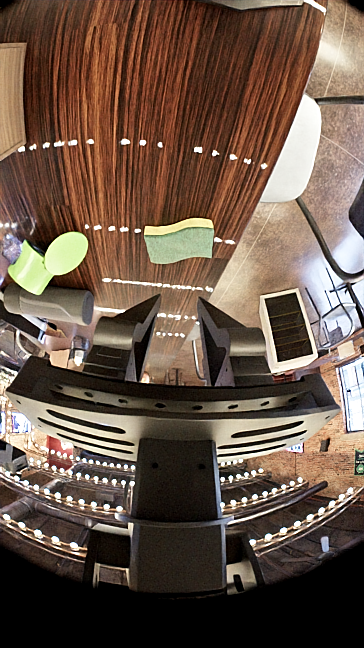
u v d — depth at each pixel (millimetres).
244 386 75
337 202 1170
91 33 80
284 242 1554
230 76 138
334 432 3587
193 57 121
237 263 1783
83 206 282
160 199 280
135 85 148
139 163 233
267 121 179
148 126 193
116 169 238
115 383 71
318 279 1987
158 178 252
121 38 94
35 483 3155
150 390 70
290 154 437
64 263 320
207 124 191
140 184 259
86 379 70
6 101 102
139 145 212
